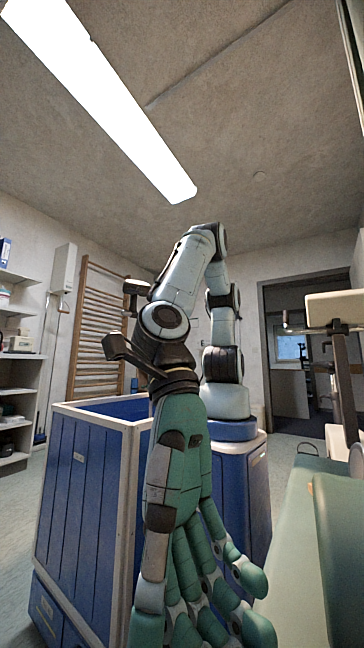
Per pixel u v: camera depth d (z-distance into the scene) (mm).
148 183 2222
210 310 833
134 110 1519
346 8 998
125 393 3513
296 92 1465
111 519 584
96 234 3118
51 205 2555
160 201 2466
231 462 579
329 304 968
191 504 233
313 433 2921
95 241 3297
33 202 2512
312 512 351
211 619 178
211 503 250
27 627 737
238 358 711
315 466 513
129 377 3621
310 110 1566
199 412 258
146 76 1395
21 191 2352
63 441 787
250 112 1585
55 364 2631
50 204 2539
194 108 1565
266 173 2085
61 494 737
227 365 705
